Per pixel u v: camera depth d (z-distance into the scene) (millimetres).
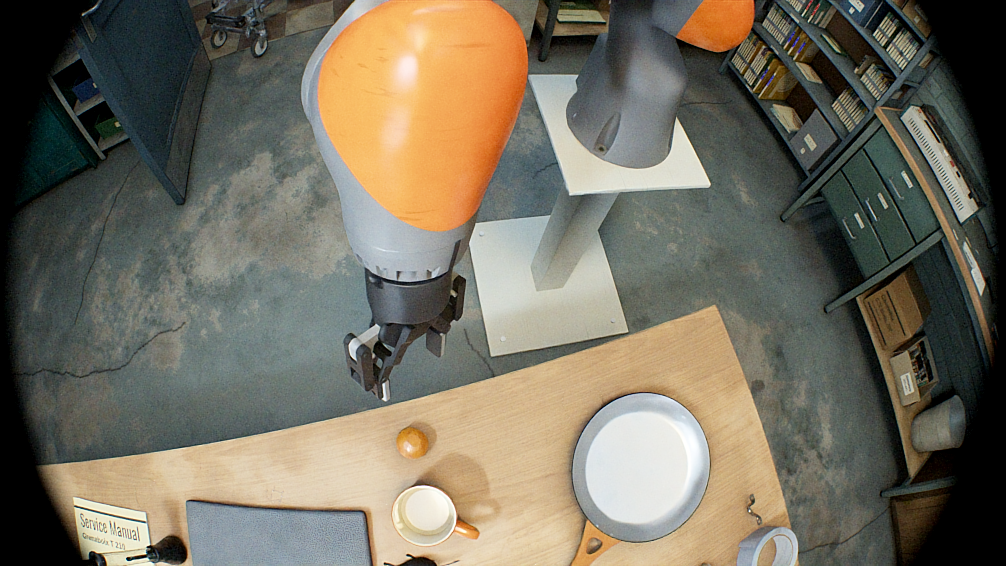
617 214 1781
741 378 697
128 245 1457
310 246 1566
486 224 1672
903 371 1390
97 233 1453
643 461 622
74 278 1348
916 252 1158
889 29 1165
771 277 1765
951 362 1347
